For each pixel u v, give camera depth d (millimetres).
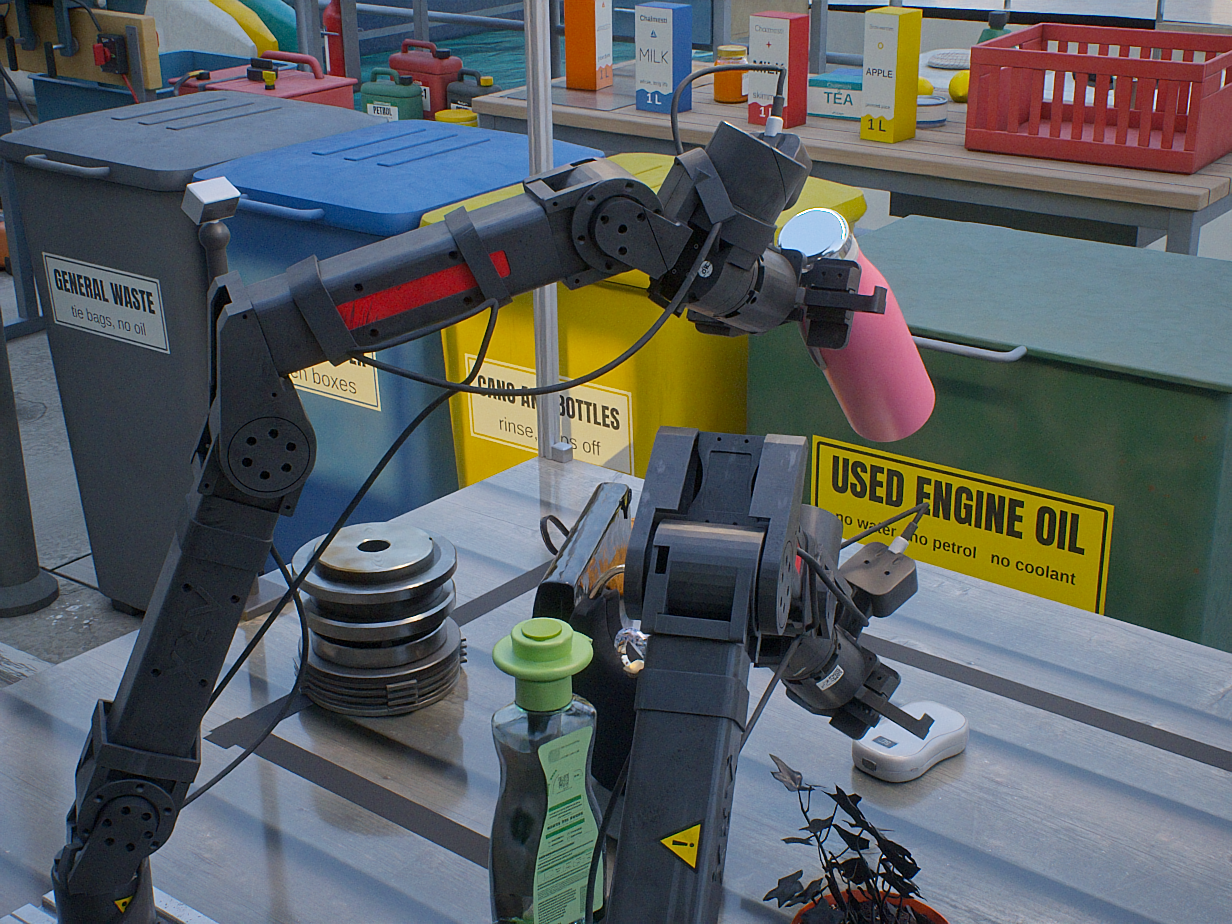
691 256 1153
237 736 1559
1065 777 1481
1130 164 3057
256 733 1563
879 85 3270
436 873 1368
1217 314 2196
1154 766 1496
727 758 961
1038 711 1580
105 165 2979
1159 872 1359
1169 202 2930
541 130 1996
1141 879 1351
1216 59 2980
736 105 3644
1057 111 3101
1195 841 1396
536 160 2018
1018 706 1588
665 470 1026
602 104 3662
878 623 1738
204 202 1621
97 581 3468
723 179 1132
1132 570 2117
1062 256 2447
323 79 4417
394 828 1425
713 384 2515
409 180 2730
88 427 3294
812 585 1114
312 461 1102
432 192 2705
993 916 1310
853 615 1247
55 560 3692
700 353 2467
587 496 2037
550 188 1121
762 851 1388
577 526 1575
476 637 1722
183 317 3023
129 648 1714
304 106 3266
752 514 998
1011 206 3112
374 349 1084
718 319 1205
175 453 3163
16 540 3443
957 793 1460
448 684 1617
